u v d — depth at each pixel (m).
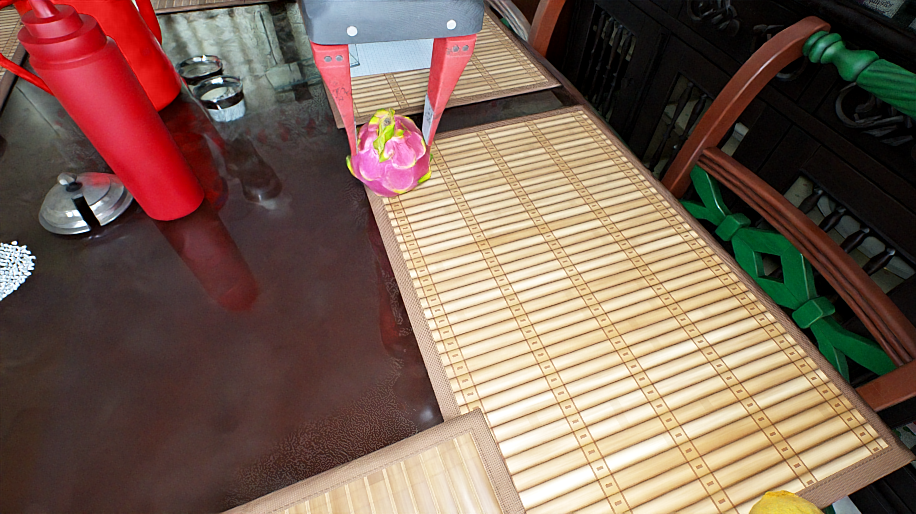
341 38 0.244
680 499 0.275
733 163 0.624
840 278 0.517
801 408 0.314
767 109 0.921
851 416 0.313
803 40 0.539
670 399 0.315
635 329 0.351
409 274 0.381
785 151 0.906
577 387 0.320
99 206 0.409
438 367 0.327
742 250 0.641
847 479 0.285
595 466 0.286
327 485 0.277
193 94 0.434
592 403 0.312
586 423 0.304
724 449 0.294
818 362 0.338
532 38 0.809
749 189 0.608
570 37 1.544
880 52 0.716
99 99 0.319
